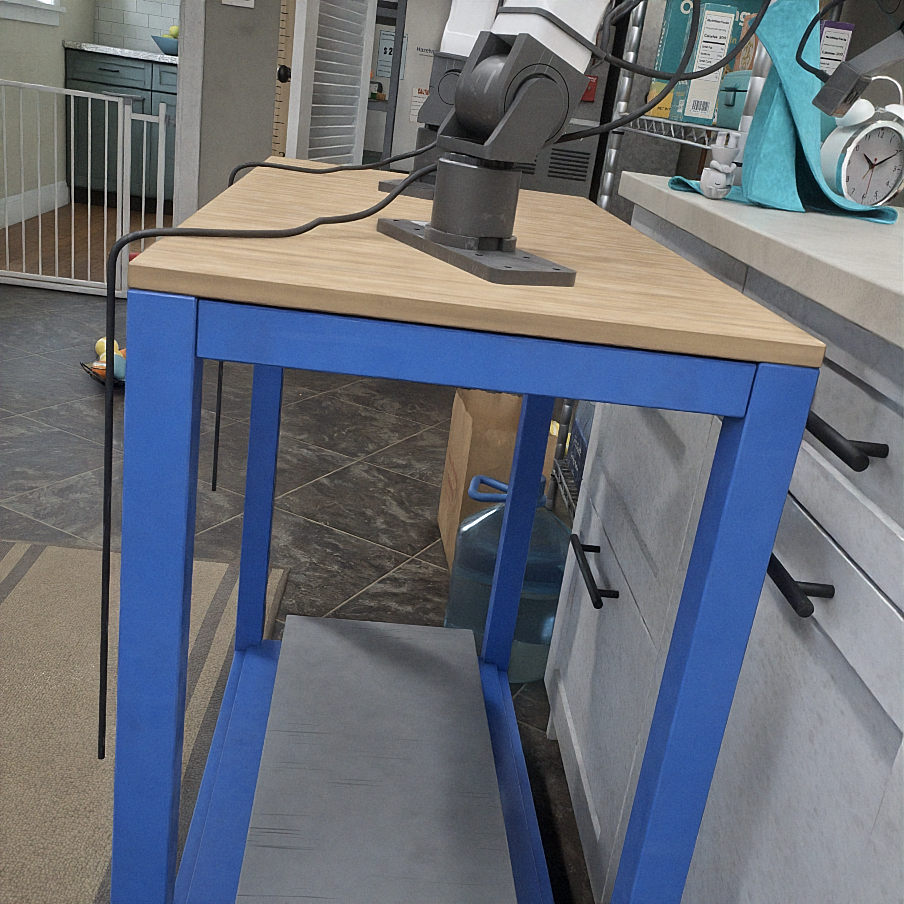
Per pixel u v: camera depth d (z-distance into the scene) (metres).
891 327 0.609
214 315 0.597
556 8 0.699
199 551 2.133
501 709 1.466
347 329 0.606
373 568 2.165
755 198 1.062
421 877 1.001
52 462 2.467
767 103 1.104
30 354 3.246
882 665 0.625
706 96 1.759
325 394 3.269
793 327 0.668
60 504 2.256
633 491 1.263
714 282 0.808
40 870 1.272
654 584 1.107
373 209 0.775
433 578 2.159
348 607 1.994
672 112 1.858
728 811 0.858
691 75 0.792
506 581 1.530
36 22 5.308
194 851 1.146
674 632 0.733
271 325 0.602
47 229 5.262
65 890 1.248
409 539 2.325
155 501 0.634
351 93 3.678
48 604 1.853
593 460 1.467
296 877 0.980
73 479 2.390
